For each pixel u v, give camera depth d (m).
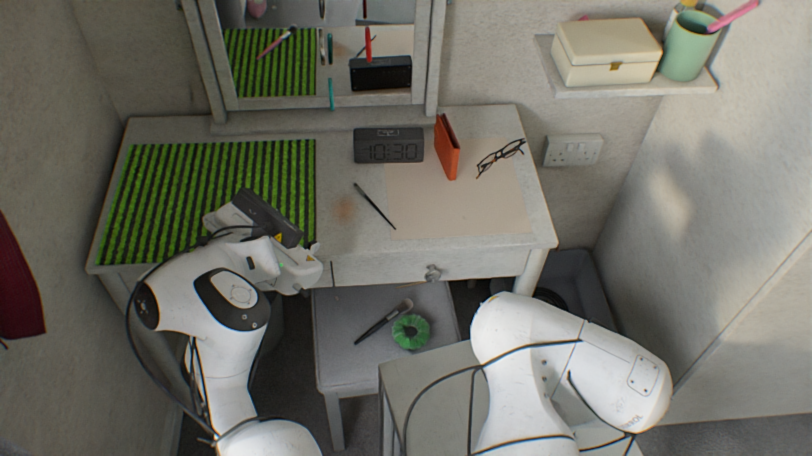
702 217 1.348
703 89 1.244
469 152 1.349
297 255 0.993
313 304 1.460
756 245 1.170
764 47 1.119
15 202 0.958
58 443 1.052
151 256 1.139
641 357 0.727
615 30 1.224
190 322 0.803
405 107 1.418
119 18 1.215
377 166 1.313
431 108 1.384
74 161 1.167
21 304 0.832
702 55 1.196
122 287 1.197
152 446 1.509
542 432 0.660
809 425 1.767
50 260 1.057
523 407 0.683
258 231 0.953
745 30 1.170
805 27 1.016
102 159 1.298
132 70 1.311
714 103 1.282
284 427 0.695
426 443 1.036
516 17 1.300
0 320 0.831
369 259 1.203
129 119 1.379
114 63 1.294
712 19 1.204
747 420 1.770
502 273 1.289
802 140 1.036
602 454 1.035
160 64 1.306
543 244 1.199
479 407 1.080
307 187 1.262
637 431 0.732
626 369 0.715
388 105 1.421
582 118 1.549
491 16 1.293
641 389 0.709
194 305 0.806
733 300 1.251
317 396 1.770
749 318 1.226
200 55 1.219
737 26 1.193
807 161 1.027
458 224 1.218
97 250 1.148
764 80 1.124
